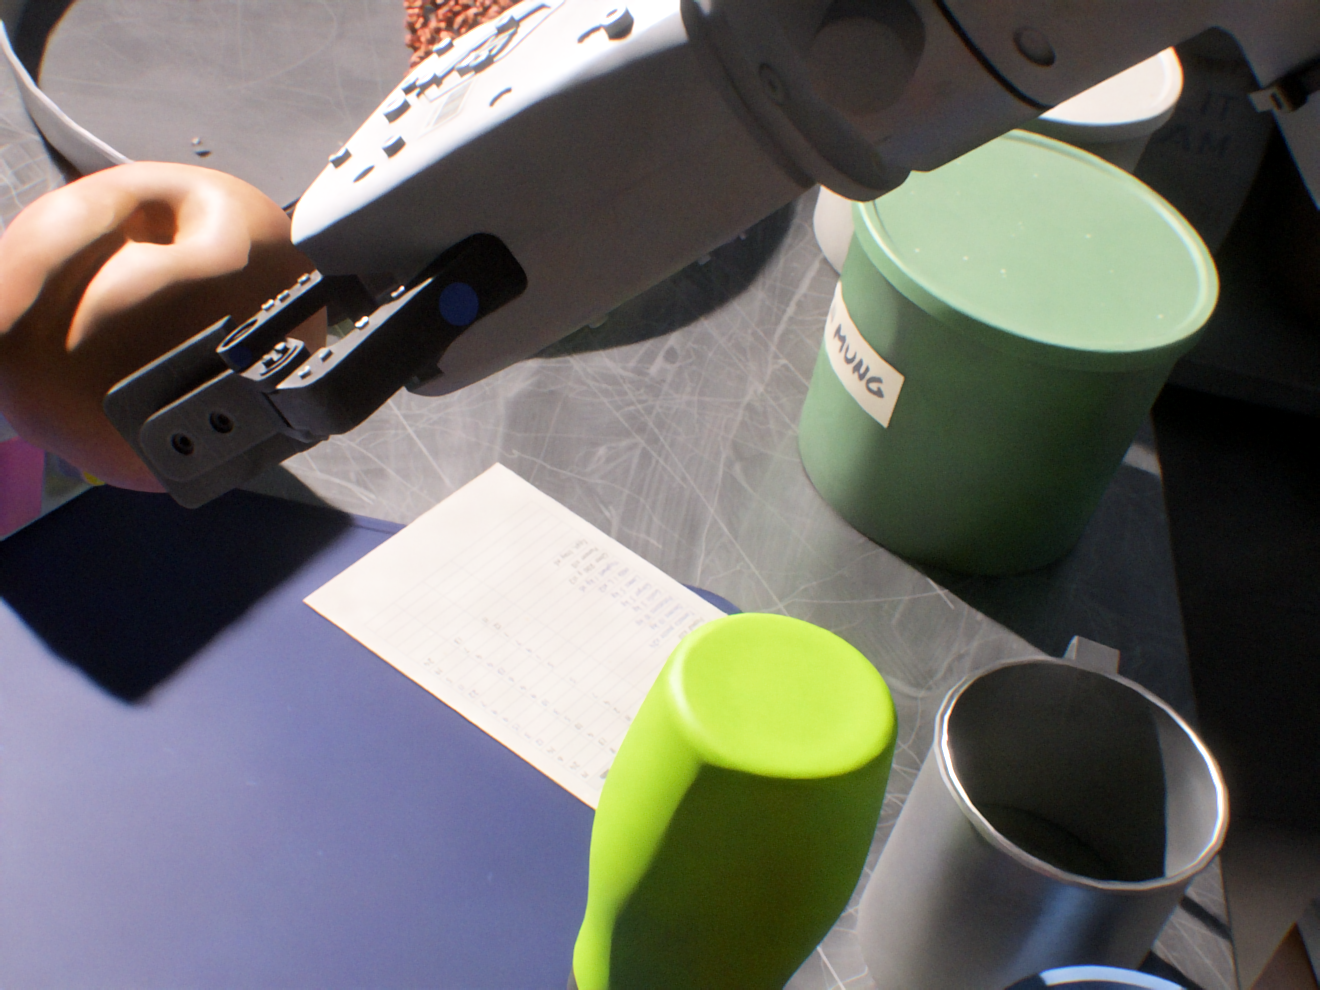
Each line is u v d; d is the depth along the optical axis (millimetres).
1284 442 2471
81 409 500
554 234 430
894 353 794
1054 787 715
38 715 690
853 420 824
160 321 491
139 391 484
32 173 896
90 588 734
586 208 425
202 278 495
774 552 826
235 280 498
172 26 997
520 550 792
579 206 425
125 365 492
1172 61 933
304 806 688
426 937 661
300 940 650
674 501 835
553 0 467
